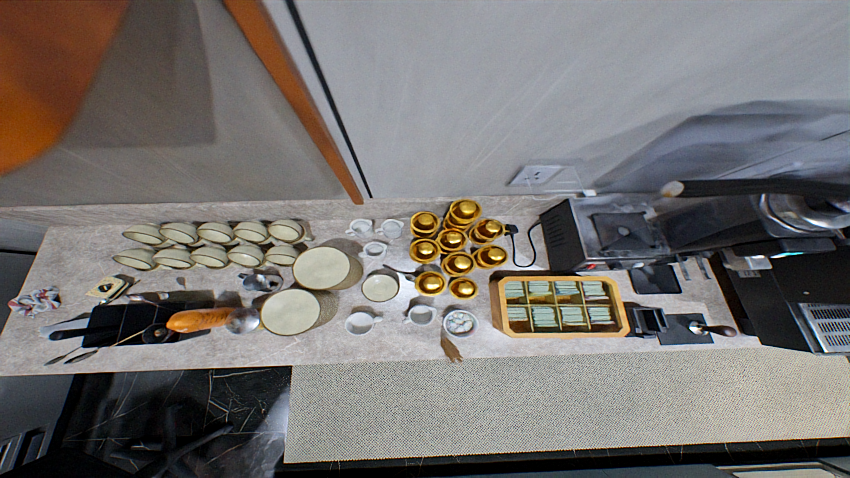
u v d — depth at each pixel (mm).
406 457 1435
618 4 243
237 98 344
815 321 639
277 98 346
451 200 723
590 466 1434
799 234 498
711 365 1609
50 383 1352
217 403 1506
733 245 574
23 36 96
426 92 344
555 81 332
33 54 99
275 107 363
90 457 1023
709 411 1526
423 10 243
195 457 1420
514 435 1472
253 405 1506
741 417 1518
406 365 1583
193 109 362
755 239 525
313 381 1546
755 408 1534
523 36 271
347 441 1450
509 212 850
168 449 1351
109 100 341
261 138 433
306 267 643
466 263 682
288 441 1446
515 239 862
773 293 685
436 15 247
